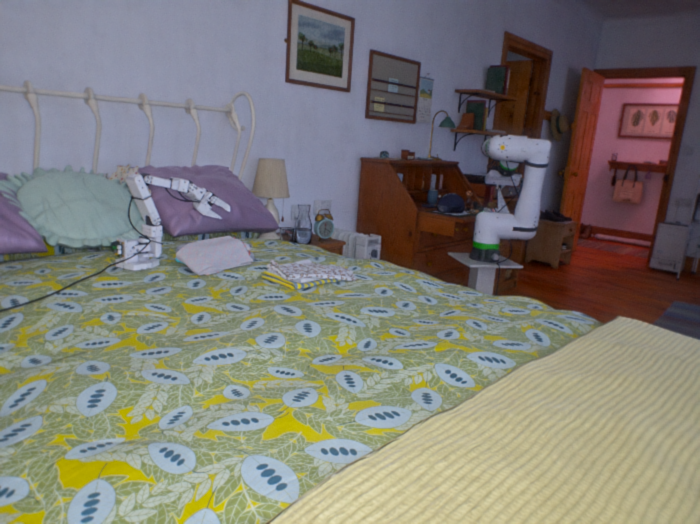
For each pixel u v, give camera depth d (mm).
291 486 619
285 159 2900
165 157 2376
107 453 667
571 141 5517
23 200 1682
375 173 3264
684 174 5581
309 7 2799
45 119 1988
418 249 3196
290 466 656
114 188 1862
